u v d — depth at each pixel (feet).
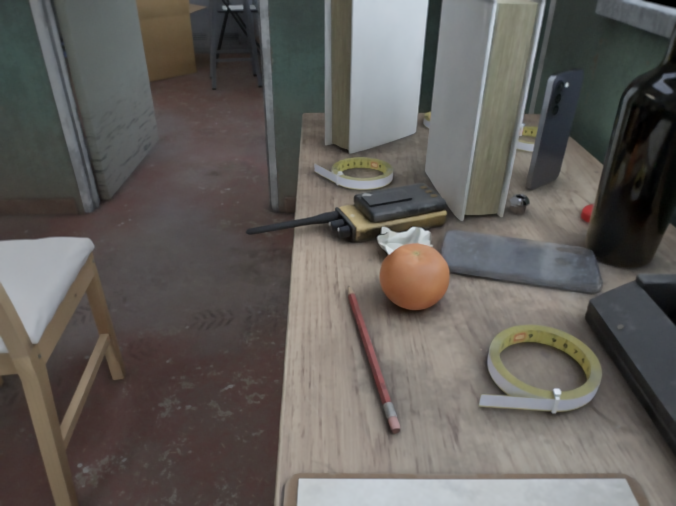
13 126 6.811
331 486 1.084
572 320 1.572
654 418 1.235
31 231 7.070
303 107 6.825
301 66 6.546
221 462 4.098
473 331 1.525
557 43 3.370
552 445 1.193
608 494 1.072
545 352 1.453
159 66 13.646
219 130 10.524
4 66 6.403
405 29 2.553
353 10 2.305
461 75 1.937
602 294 1.527
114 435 4.294
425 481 1.096
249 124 10.850
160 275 6.235
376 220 1.910
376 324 1.547
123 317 5.571
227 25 16.159
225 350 5.169
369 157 2.632
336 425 1.235
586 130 3.021
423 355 1.439
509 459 1.161
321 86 6.688
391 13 2.446
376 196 1.985
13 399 4.592
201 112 11.495
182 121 10.973
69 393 4.665
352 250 1.890
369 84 2.543
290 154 7.165
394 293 1.541
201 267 6.390
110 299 5.830
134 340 5.270
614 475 1.115
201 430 4.354
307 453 1.169
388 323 1.551
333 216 1.992
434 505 1.051
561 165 2.409
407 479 1.105
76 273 3.817
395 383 1.350
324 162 2.570
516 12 1.695
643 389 1.279
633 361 1.322
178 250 6.709
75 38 6.688
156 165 9.004
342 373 1.378
